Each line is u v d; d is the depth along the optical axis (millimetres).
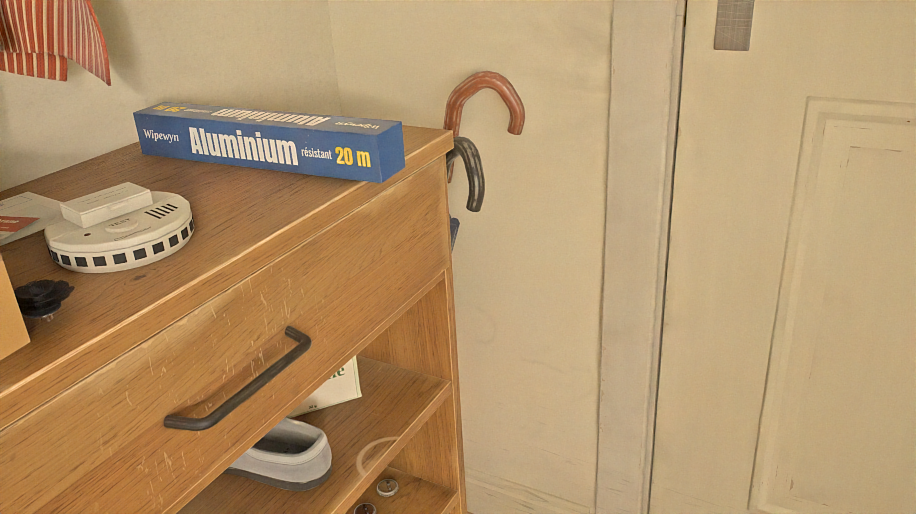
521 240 1212
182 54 975
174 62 966
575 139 1097
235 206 703
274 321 665
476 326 1329
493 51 1104
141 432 555
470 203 974
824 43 897
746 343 1098
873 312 990
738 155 997
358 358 1082
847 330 1016
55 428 492
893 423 1037
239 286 619
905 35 855
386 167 737
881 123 900
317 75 1214
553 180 1141
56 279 586
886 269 961
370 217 769
